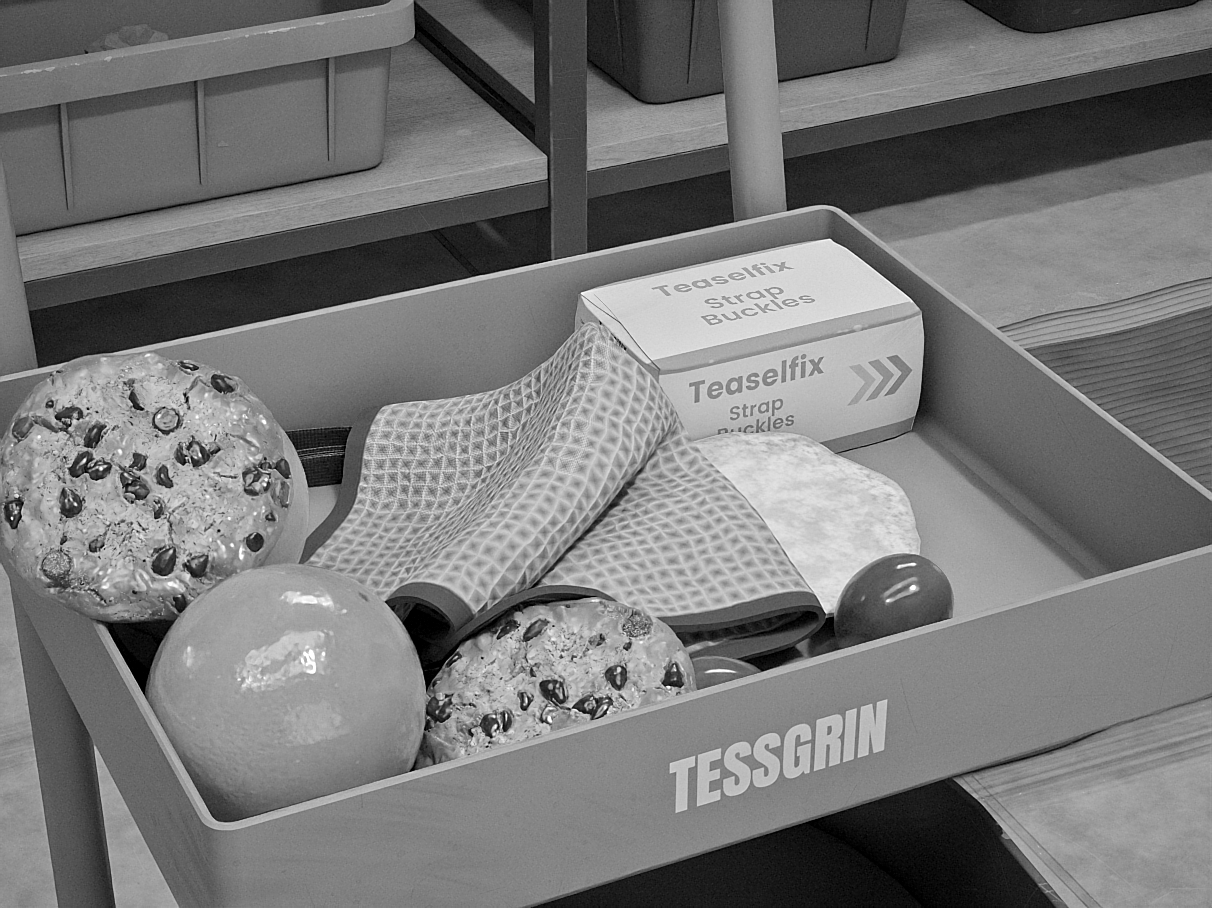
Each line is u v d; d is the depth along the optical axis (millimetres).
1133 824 1953
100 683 772
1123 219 2861
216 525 766
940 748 784
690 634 820
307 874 698
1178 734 2049
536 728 764
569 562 834
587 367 856
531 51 2776
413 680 739
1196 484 829
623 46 2650
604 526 852
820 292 955
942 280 2732
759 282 962
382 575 878
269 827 685
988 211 2878
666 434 875
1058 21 2818
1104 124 3086
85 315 2663
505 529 809
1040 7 2802
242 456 776
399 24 2418
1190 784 1995
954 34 2819
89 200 2393
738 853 957
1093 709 807
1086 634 789
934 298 951
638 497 867
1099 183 2942
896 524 886
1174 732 2052
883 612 814
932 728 779
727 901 916
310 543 898
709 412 919
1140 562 866
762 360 919
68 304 2684
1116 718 813
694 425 919
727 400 920
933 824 892
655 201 2900
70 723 964
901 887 917
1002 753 798
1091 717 808
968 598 874
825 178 2954
